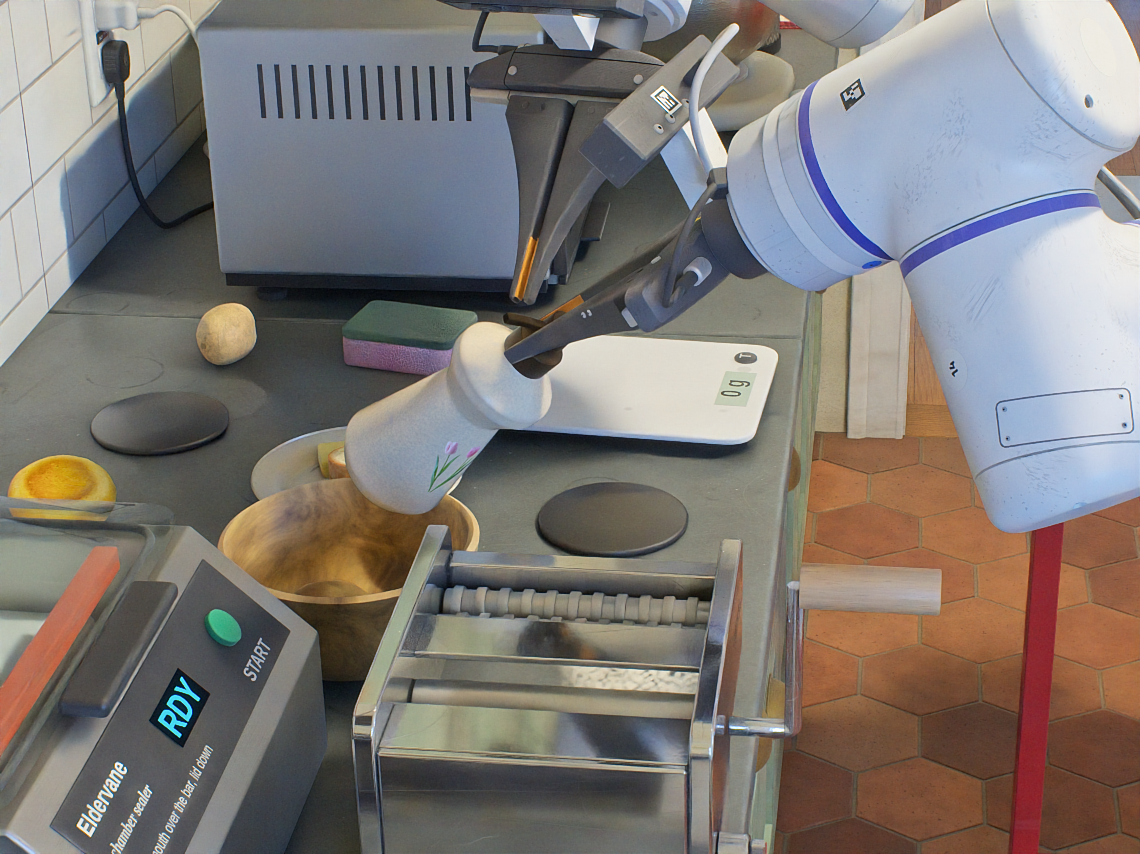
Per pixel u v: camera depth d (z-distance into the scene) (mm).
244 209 1910
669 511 1596
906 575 1134
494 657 1200
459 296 1968
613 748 1121
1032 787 2469
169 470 1684
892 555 3413
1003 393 1072
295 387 1809
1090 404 1059
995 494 1086
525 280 1358
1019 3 1060
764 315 1917
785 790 2882
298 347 1879
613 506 1601
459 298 1964
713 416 1704
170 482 1667
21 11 1870
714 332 1888
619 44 1366
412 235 1904
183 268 2039
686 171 1204
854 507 3551
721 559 1246
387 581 1492
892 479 3632
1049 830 2795
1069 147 1069
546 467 1675
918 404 3874
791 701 1174
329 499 1485
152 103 2208
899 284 3644
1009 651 3165
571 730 1136
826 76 1153
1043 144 1069
